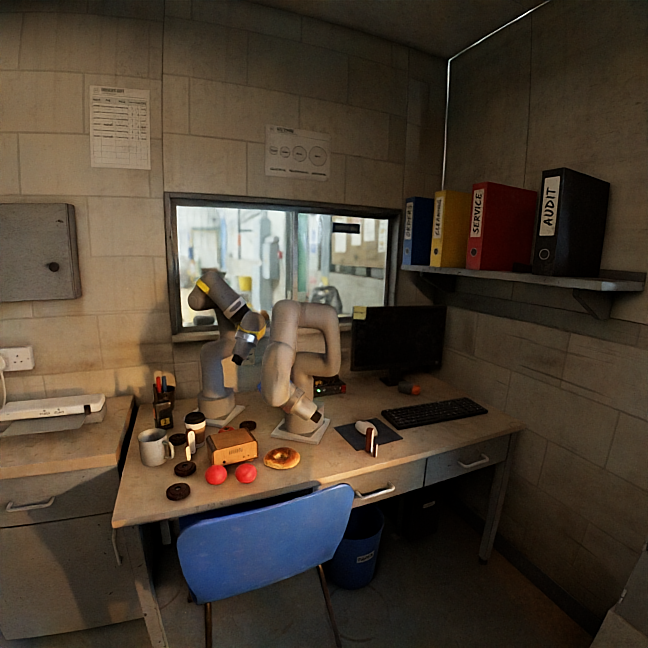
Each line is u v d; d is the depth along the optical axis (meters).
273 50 1.301
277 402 0.890
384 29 1.394
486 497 1.597
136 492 0.860
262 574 0.838
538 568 1.321
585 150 1.076
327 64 1.396
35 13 0.956
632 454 1.002
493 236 1.210
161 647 0.900
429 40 1.454
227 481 0.929
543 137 1.214
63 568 0.974
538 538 1.330
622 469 1.030
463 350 1.703
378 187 1.614
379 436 1.189
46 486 0.912
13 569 0.910
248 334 1.115
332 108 1.448
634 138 0.927
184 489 0.859
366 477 1.054
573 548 1.185
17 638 0.947
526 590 1.315
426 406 1.388
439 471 1.182
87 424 1.115
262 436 1.174
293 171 1.443
